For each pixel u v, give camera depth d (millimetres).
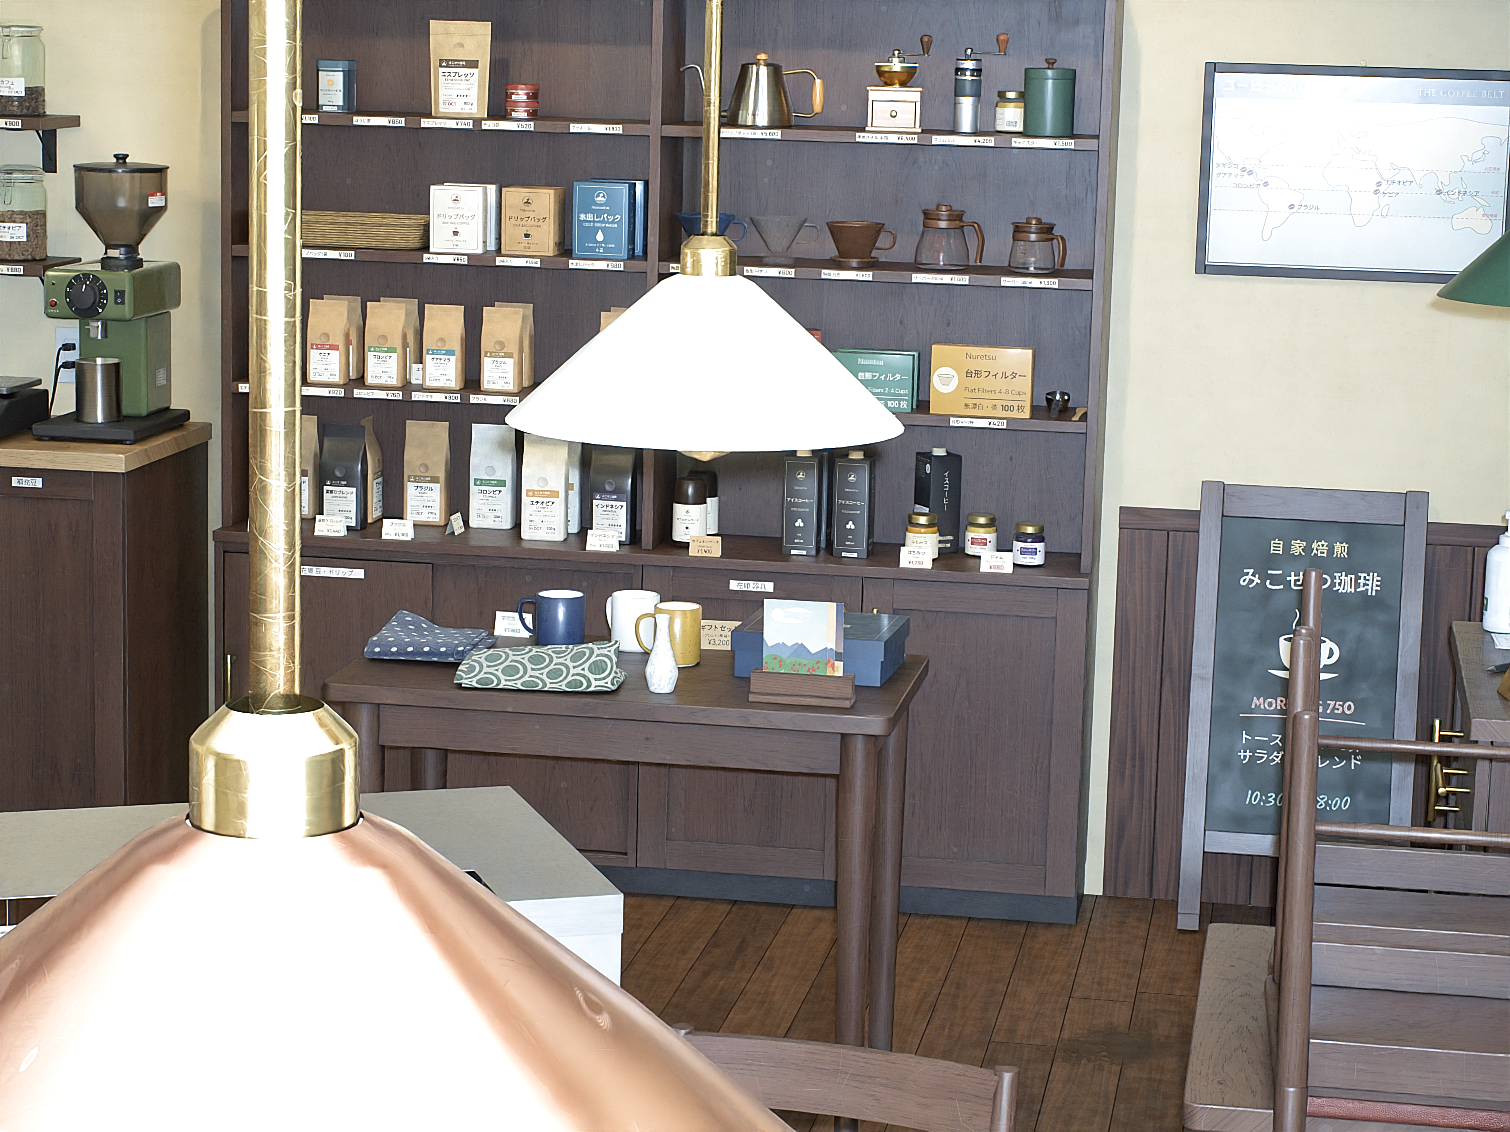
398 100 6797
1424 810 6681
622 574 6604
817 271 6464
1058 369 6654
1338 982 3682
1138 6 6518
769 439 2251
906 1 6585
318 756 777
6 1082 739
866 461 6540
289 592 782
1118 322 6627
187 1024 737
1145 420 6650
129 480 6543
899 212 6657
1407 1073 3320
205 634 7049
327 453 6748
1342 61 6468
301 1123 722
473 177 6796
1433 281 6489
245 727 778
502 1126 738
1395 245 6497
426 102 6788
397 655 5283
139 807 3569
